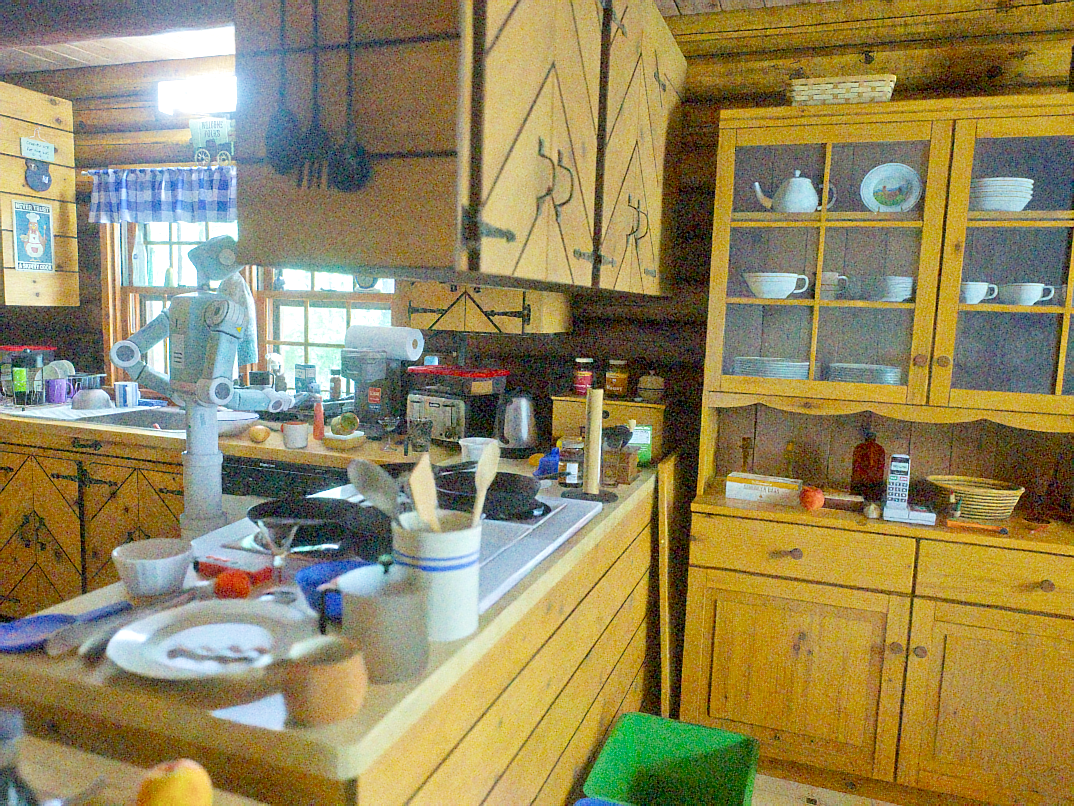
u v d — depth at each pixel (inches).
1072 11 91.88
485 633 48.77
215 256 93.29
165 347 143.02
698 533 94.64
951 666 86.88
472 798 49.00
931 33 97.48
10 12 105.31
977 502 89.75
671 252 106.83
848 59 99.91
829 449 104.50
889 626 88.55
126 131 140.91
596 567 73.70
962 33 96.53
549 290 94.38
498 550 61.75
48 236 139.42
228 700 38.93
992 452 98.13
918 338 87.56
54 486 119.29
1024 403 84.81
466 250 46.74
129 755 40.63
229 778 38.54
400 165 45.02
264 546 60.70
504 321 102.86
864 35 99.70
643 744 82.10
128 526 115.19
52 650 43.02
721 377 95.14
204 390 89.77
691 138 108.03
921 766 89.22
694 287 109.56
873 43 100.11
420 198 44.82
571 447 87.14
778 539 91.59
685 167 107.97
